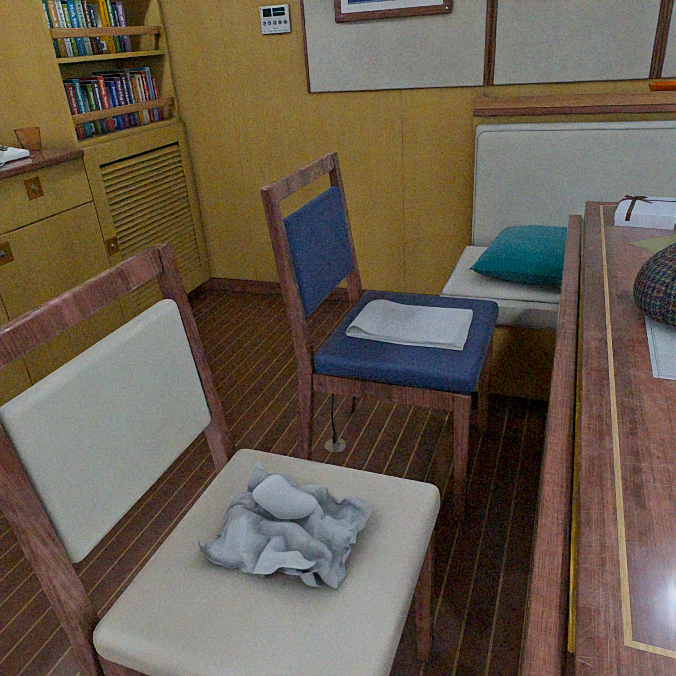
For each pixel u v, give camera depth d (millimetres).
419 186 2544
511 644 1258
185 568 912
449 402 1427
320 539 899
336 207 1658
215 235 3033
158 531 1622
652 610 486
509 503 1625
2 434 724
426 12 2209
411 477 1747
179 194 2835
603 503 596
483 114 2147
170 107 2772
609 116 2020
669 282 865
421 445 1877
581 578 519
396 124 2460
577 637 471
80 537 827
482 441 1874
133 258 944
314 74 2475
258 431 2004
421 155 2482
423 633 1194
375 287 2842
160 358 978
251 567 873
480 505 1626
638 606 490
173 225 2812
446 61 2275
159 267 993
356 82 2429
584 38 2085
